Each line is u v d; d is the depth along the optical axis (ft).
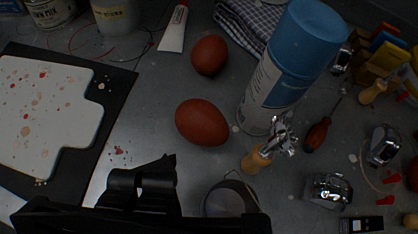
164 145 1.040
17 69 1.061
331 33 0.543
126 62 1.217
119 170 0.446
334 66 1.328
